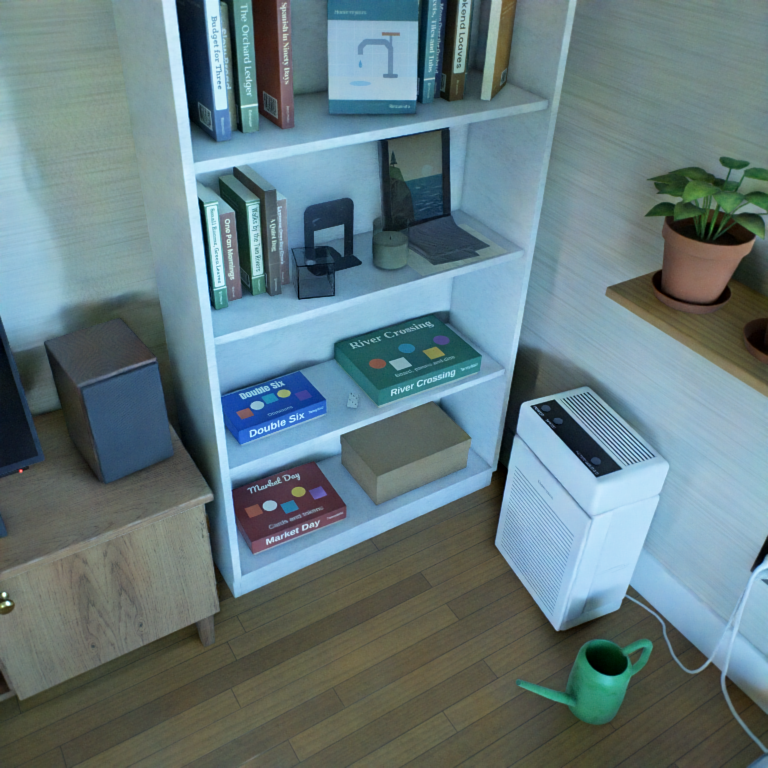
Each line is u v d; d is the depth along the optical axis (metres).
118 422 1.416
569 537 1.700
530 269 1.818
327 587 1.949
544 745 1.641
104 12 1.323
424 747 1.629
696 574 1.793
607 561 1.744
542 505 1.778
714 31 1.359
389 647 1.818
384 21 1.406
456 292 2.081
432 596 1.938
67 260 1.521
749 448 1.560
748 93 1.339
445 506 2.186
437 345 1.963
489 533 2.111
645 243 1.631
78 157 1.428
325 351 1.972
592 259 1.777
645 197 1.595
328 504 1.983
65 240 1.498
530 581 1.916
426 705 1.705
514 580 1.987
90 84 1.372
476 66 1.742
